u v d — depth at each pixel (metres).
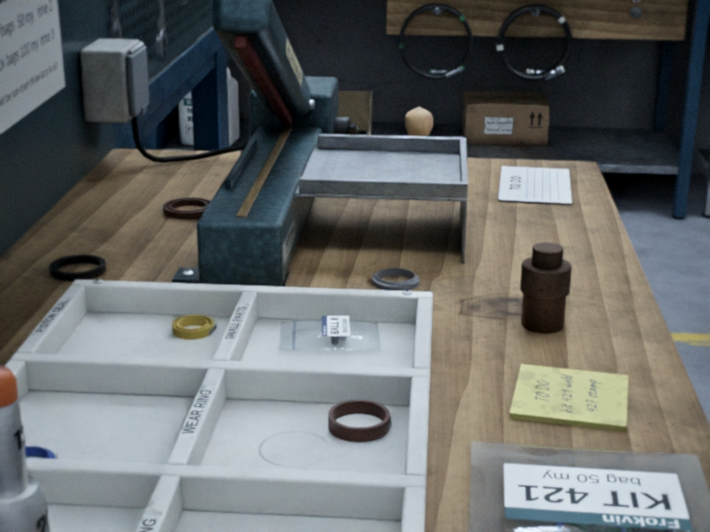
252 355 0.841
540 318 0.891
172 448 0.715
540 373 0.821
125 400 0.774
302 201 1.088
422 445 0.674
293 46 4.432
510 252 1.065
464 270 1.021
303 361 0.833
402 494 0.635
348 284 0.988
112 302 0.907
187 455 0.662
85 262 1.031
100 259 1.020
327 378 0.765
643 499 0.650
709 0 3.700
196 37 2.099
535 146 4.157
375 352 0.848
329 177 1.071
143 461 0.701
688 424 0.761
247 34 0.926
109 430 0.736
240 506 0.646
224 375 0.765
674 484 0.665
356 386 0.766
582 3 3.835
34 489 0.311
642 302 0.956
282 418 0.753
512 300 0.956
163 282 0.990
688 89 3.807
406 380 0.761
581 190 1.248
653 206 4.109
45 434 0.731
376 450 0.715
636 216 4.003
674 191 3.973
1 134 1.034
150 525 0.594
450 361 0.848
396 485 0.634
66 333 0.861
